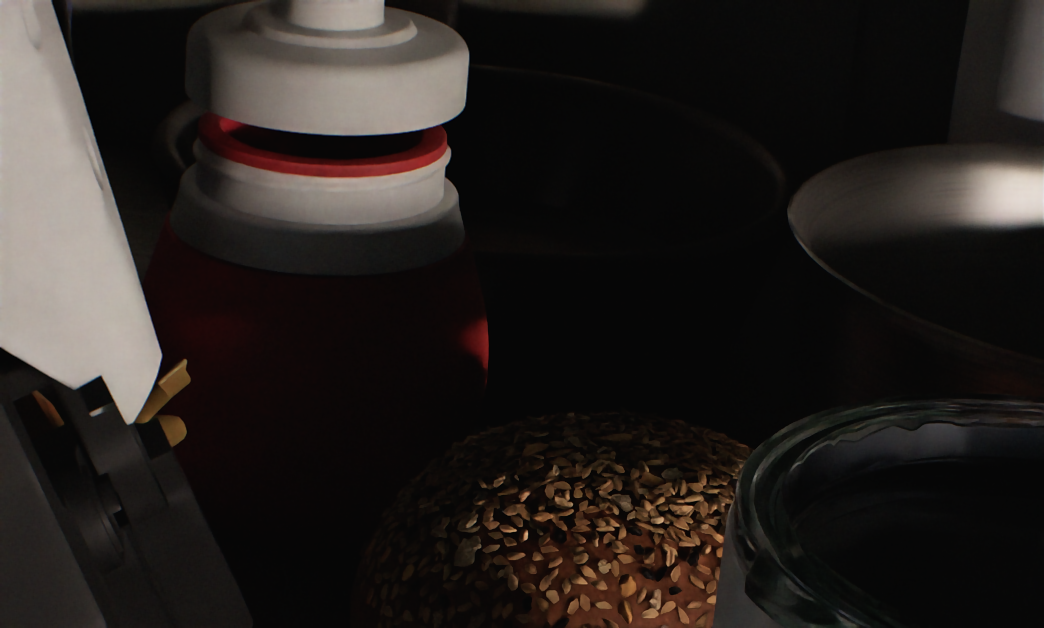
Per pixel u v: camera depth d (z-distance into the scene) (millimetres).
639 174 741
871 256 602
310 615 532
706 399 656
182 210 534
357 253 523
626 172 743
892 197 599
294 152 561
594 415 482
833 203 578
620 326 629
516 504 450
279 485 536
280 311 522
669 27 794
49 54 212
